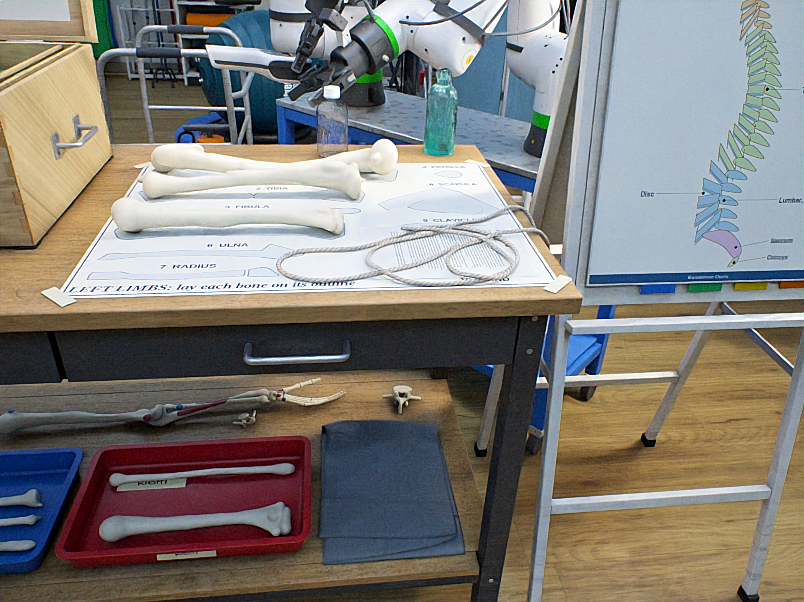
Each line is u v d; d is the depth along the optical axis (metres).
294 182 1.071
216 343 0.836
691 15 0.924
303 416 1.473
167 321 0.776
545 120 1.444
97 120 1.149
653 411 1.877
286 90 3.059
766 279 1.082
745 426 1.835
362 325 0.848
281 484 1.289
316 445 1.394
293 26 1.667
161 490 1.264
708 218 1.032
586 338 1.801
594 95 0.955
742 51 0.950
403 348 0.875
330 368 0.877
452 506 1.260
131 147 1.286
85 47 1.101
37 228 0.895
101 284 0.810
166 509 1.224
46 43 1.102
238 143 2.397
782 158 1.014
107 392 1.520
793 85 0.977
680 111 0.968
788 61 0.964
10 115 0.826
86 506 1.193
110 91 4.939
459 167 1.253
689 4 0.919
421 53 1.330
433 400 1.541
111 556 1.081
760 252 1.064
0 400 1.481
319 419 1.467
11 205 0.854
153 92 4.963
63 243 0.907
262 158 1.258
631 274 1.048
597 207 1.002
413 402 1.531
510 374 0.929
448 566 1.144
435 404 1.528
